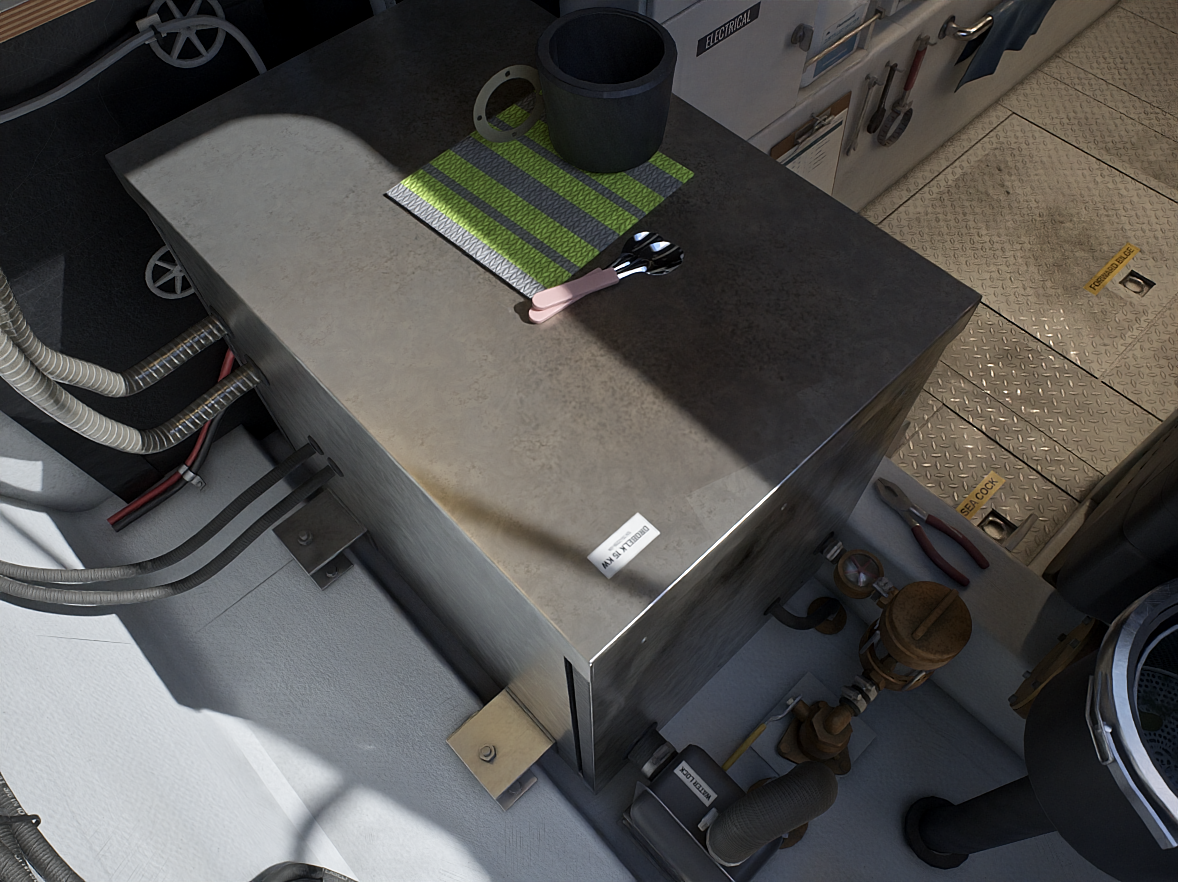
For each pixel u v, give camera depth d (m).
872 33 1.608
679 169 0.786
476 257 0.733
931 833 1.016
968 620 0.965
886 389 0.674
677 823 0.913
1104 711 0.532
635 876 0.991
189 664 1.093
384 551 1.171
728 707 1.158
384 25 0.904
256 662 1.105
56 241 0.899
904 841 1.076
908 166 2.110
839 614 1.234
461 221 0.755
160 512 1.213
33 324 0.940
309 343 0.693
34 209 0.863
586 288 0.705
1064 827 0.622
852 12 1.447
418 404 0.662
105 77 0.833
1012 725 1.110
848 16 1.446
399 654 1.108
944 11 1.678
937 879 1.054
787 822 0.797
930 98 1.923
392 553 1.108
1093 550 0.679
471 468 0.633
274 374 0.894
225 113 0.835
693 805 0.922
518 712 1.030
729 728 1.142
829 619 1.209
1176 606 0.565
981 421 1.762
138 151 0.809
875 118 1.729
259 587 1.157
